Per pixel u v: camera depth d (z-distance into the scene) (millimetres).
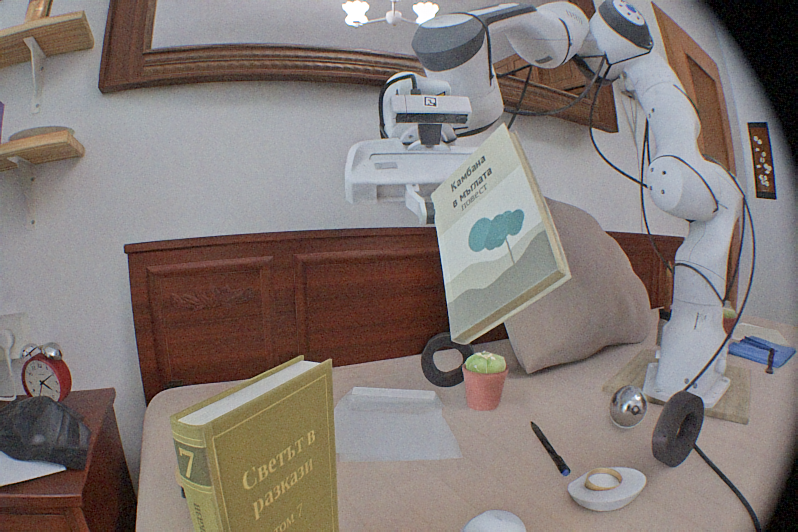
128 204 758
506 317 334
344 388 733
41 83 634
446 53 468
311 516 294
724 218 490
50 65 637
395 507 398
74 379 768
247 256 806
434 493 417
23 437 459
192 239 760
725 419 428
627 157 1218
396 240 903
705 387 476
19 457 427
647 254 1250
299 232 826
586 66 643
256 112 811
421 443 529
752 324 908
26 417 480
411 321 946
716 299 506
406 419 603
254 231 852
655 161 521
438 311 965
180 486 436
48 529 412
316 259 845
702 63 1429
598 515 329
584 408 573
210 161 799
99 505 514
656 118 549
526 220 315
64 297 739
